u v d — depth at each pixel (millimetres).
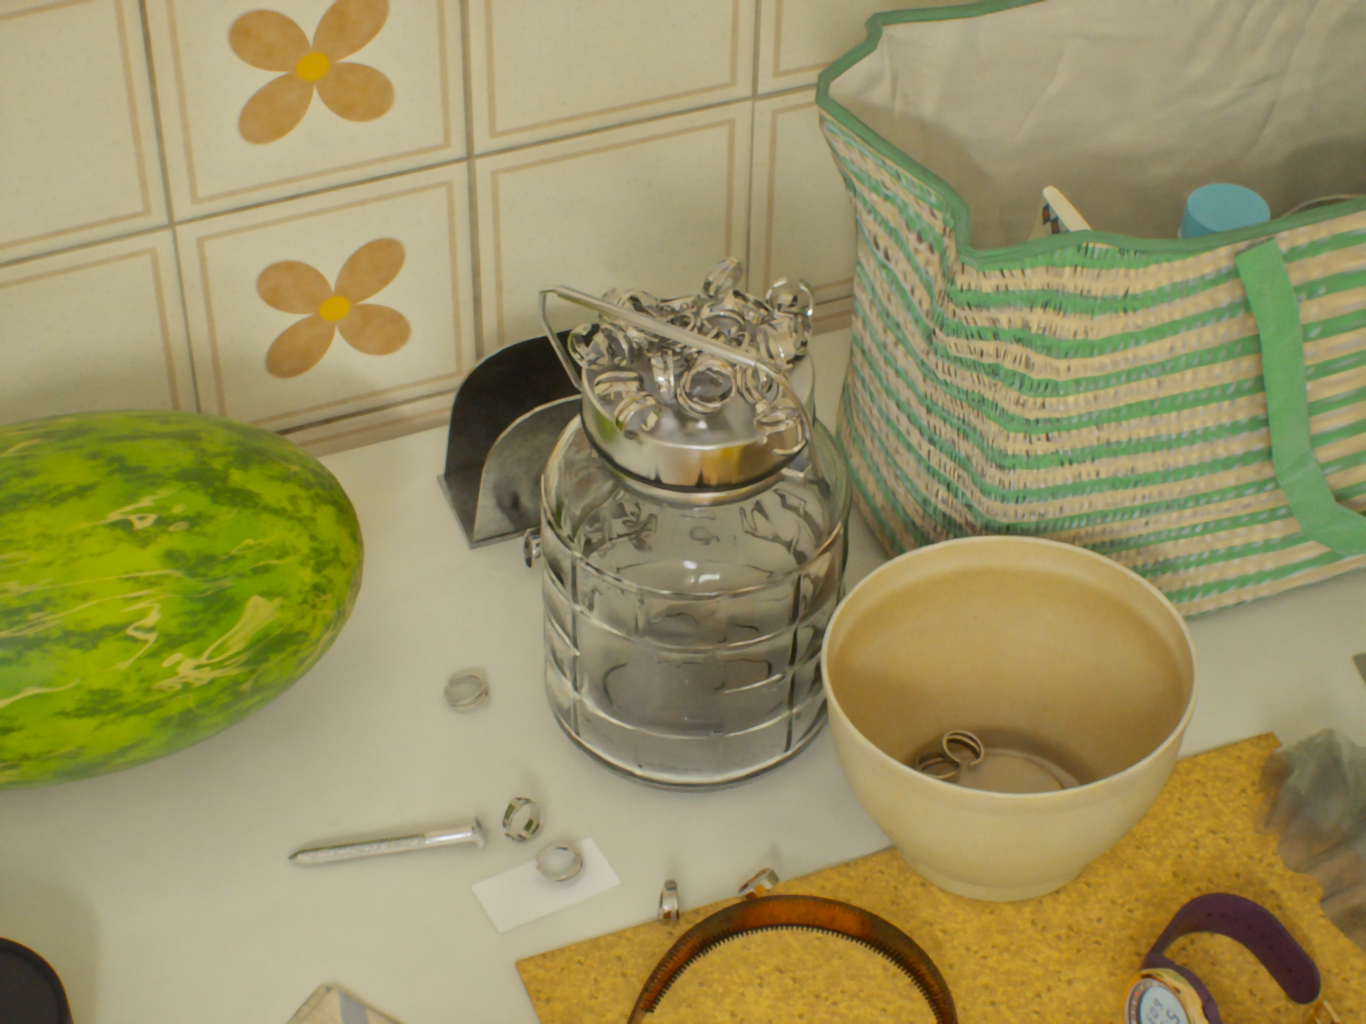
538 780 1251
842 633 1193
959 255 1141
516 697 1287
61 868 1208
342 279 1363
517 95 1326
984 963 1176
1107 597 1216
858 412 1337
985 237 1378
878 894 1203
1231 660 1312
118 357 1342
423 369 1424
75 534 1144
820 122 1222
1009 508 1231
